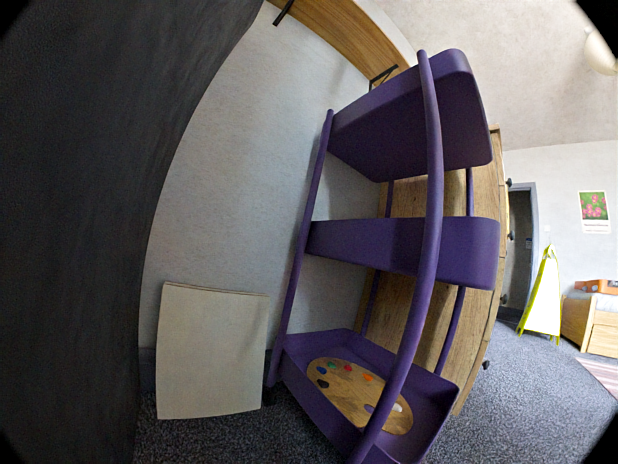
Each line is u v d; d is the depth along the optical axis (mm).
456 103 205
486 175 341
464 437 217
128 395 161
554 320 678
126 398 151
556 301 706
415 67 216
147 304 291
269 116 418
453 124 250
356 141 410
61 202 54
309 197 385
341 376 380
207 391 279
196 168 337
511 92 960
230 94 357
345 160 515
